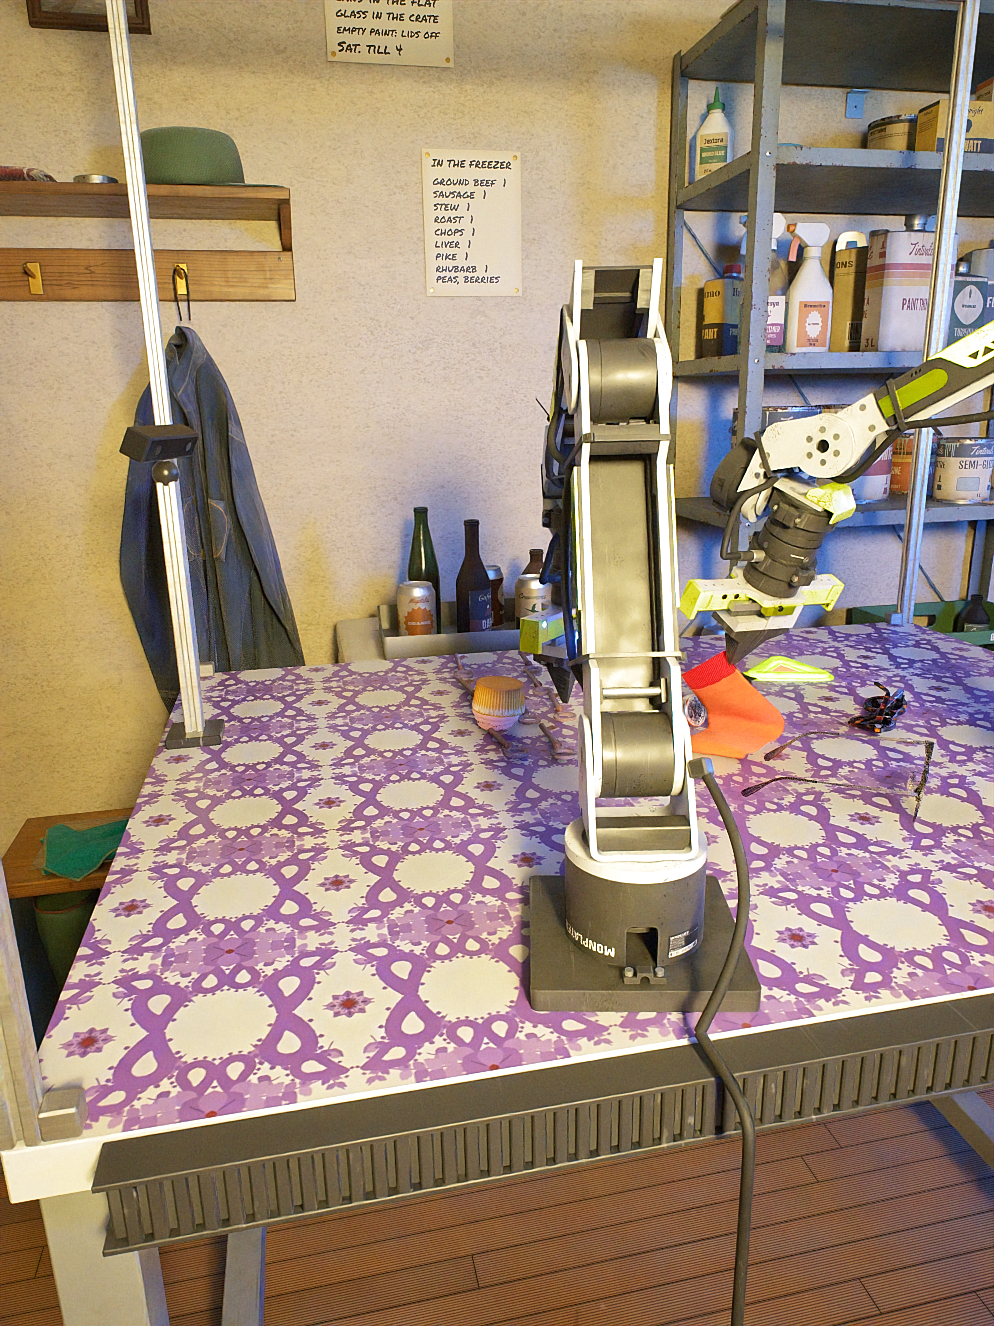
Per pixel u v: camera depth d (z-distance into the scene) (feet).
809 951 2.035
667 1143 1.698
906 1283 4.447
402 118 5.759
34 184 4.883
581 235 6.174
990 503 5.947
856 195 5.871
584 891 1.922
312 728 3.512
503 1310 4.357
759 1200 4.924
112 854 5.667
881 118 5.995
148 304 3.771
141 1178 1.484
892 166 5.169
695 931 1.942
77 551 6.027
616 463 2.150
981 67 5.899
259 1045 1.773
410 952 2.063
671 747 1.920
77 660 6.211
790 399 6.799
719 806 1.825
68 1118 1.542
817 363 5.384
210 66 5.468
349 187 5.798
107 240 5.593
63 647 6.169
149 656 6.195
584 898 1.926
